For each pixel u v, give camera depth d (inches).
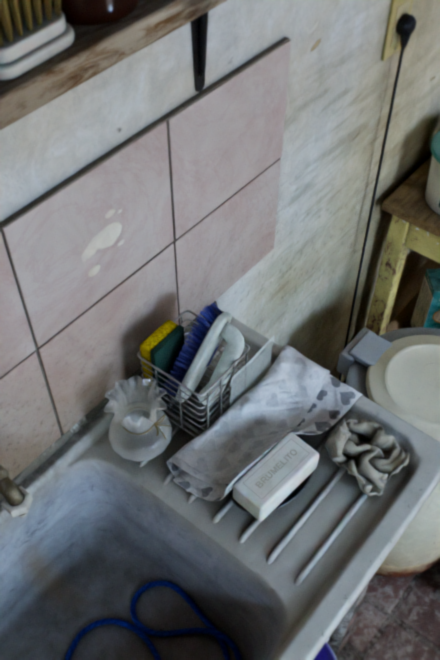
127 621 43.96
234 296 53.21
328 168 55.00
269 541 40.03
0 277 32.30
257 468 39.96
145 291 42.39
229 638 42.69
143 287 42.00
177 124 36.89
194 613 44.07
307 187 53.75
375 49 51.25
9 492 35.81
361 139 57.16
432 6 55.22
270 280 56.88
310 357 74.49
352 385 59.99
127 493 43.61
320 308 69.41
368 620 71.05
